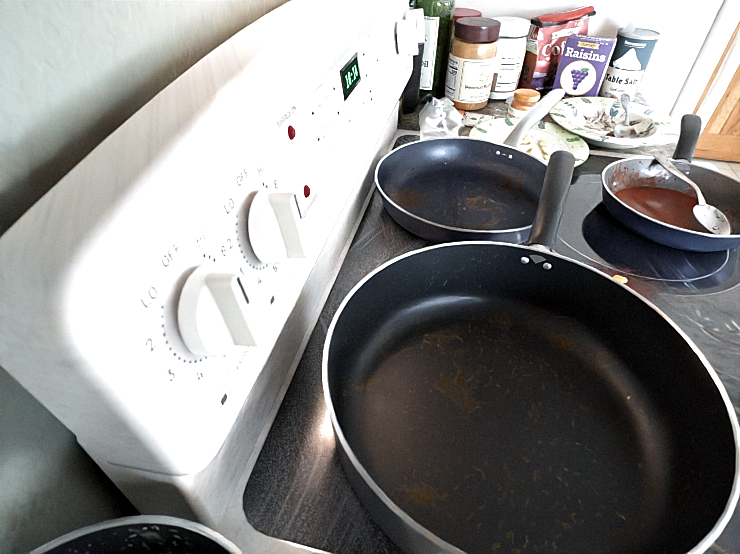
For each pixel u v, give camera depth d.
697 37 0.992
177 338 0.208
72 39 0.237
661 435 0.362
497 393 0.403
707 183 0.660
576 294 0.433
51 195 0.194
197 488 0.275
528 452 0.361
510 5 1.032
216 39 0.366
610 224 0.621
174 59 0.319
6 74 0.207
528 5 1.024
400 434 0.371
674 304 0.501
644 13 0.986
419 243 0.580
